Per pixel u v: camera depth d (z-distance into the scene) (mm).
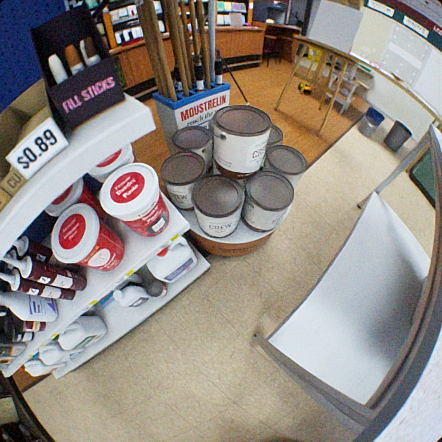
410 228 1079
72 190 361
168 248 576
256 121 458
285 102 1820
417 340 112
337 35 746
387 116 2088
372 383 442
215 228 603
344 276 722
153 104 1788
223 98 784
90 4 537
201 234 707
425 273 676
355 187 1252
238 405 626
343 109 1755
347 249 782
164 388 666
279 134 711
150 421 543
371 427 54
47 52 106
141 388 652
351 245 791
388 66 1398
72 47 101
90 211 329
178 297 906
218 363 748
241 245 755
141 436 469
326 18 679
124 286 629
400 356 120
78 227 314
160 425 536
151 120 203
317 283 732
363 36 1311
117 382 650
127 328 666
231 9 1474
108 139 179
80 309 386
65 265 373
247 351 777
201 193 573
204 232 688
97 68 136
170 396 644
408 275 689
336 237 1057
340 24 646
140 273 786
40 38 75
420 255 737
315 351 577
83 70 126
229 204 556
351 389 455
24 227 147
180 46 456
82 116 172
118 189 355
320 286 708
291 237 1060
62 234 306
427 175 1112
